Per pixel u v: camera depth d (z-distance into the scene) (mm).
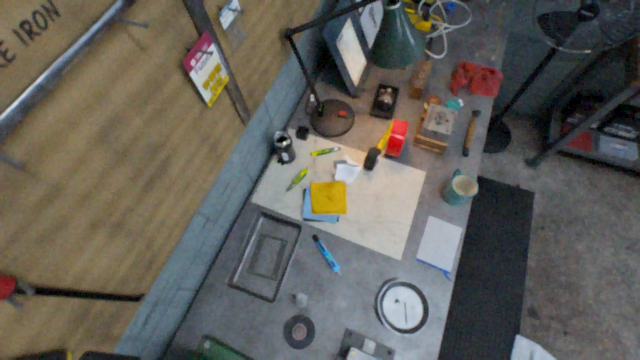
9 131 338
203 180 754
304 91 1277
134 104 495
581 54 1667
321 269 952
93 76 418
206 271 971
